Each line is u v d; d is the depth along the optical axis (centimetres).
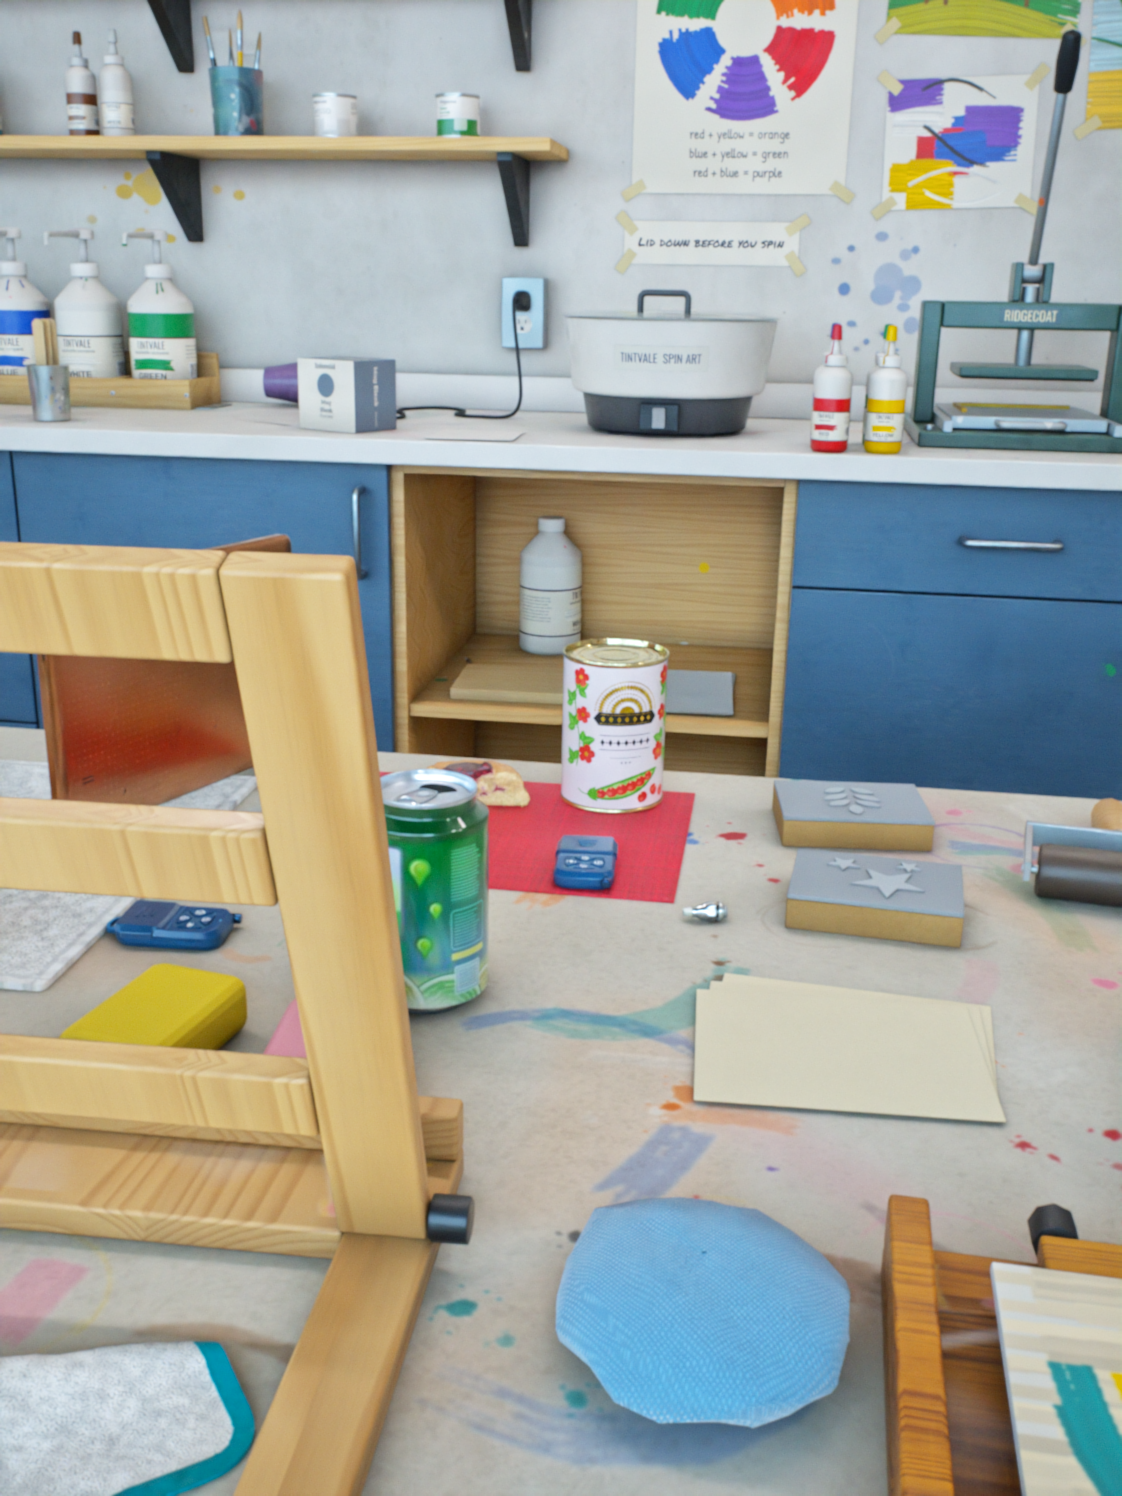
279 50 249.0
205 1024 67.7
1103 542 200.4
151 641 39.4
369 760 41.1
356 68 247.9
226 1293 53.2
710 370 211.9
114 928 81.5
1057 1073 69.2
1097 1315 48.1
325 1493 42.8
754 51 237.3
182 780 102.2
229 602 38.3
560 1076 68.2
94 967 78.1
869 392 200.3
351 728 40.3
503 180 236.9
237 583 37.9
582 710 100.2
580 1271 50.4
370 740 41.1
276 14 247.3
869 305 246.7
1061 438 206.9
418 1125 51.2
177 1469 45.0
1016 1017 74.5
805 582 208.6
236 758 106.8
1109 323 214.1
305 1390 46.7
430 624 237.9
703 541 262.8
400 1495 44.5
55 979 76.6
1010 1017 74.5
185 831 43.4
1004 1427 45.7
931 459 197.7
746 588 264.2
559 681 235.3
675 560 264.7
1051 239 239.1
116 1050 50.9
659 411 213.5
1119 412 217.7
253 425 225.5
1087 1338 47.0
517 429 226.5
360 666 39.5
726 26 236.9
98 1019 66.5
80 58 243.7
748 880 91.1
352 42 246.8
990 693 209.3
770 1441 46.8
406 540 219.1
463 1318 52.1
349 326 261.6
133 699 96.7
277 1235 55.0
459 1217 53.3
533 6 240.6
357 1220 53.9
